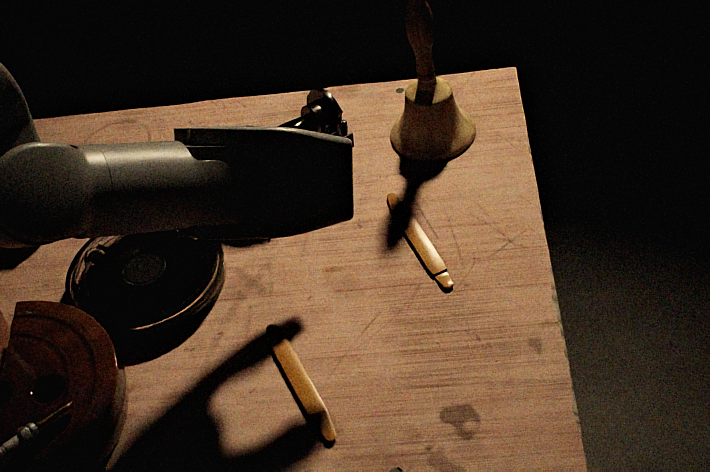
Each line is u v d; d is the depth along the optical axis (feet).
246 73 8.072
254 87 7.930
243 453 2.481
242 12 8.688
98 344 2.625
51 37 8.841
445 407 2.490
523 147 3.096
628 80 7.356
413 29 2.870
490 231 2.874
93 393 2.523
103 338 2.637
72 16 9.030
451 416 2.470
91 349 2.618
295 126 3.113
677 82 7.265
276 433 2.507
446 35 8.046
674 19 7.775
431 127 3.072
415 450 2.419
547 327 2.614
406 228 2.912
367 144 3.207
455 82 3.360
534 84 7.474
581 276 6.158
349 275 2.835
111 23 8.860
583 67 7.530
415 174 3.081
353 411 2.520
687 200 6.465
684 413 5.410
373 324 2.702
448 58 7.837
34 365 2.601
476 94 3.302
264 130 2.388
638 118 7.061
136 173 2.248
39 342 2.652
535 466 2.345
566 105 7.262
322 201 2.437
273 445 2.484
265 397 2.587
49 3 9.239
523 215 2.899
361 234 2.938
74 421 2.472
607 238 6.339
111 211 2.221
